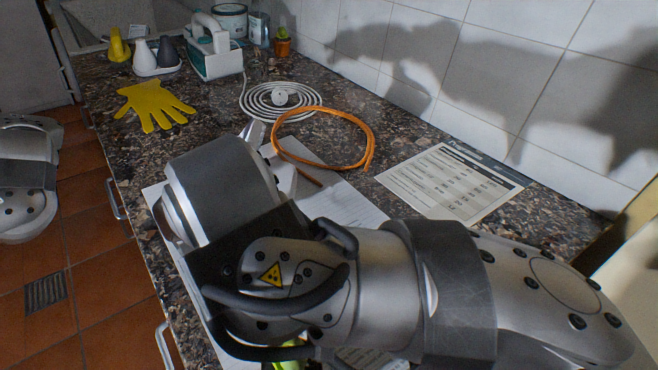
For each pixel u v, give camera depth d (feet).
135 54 2.904
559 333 0.478
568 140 1.652
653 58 1.344
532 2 1.605
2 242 0.963
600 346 0.473
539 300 0.500
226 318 0.483
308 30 3.099
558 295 0.509
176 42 3.630
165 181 1.881
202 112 2.468
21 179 0.945
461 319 0.474
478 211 1.669
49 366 3.709
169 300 1.330
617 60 1.427
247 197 0.520
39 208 0.950
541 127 1.732
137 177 1.913
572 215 1.647
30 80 7.537
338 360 0.564
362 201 1.739
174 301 1.326
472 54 1.911
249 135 1.585
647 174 1.460
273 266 0.484
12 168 0.942
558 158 1.711
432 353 0.489
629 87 1.422
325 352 0.553
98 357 3.770
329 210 1.694
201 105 2.548
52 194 0.999
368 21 2.474
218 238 0.497
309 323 0.481
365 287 0.494
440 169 1.924
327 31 2.885
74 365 3.711
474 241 0.529
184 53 3.377
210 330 0.466
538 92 1.695
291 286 0.478
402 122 2.325
